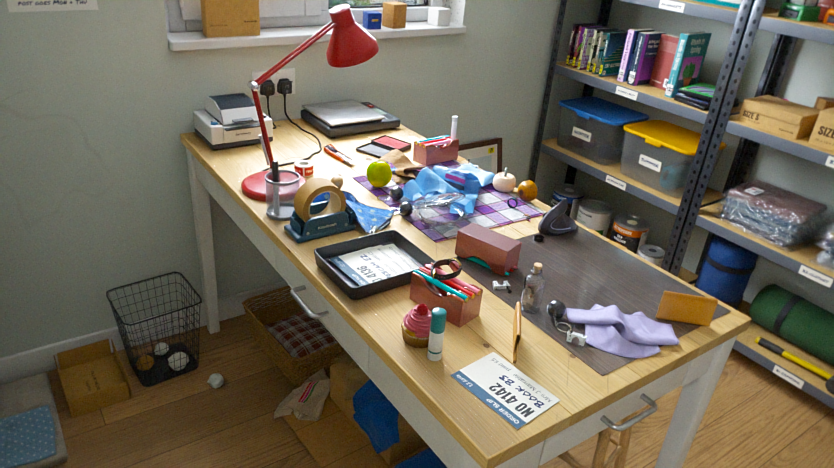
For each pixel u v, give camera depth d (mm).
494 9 2439
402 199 1615
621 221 2702
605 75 2536
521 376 1041
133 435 1823
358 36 1527
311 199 1364
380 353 1094
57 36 1651
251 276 2339
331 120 1981
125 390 1927
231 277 2291
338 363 1942
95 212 1909
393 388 1127
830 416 2105
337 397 1946
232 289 2316
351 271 1279
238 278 2310
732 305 2327
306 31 2057
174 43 1798
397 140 1971
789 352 2162
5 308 1880
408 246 1360
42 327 1971
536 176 3026
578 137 2705
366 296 1211
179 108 1917
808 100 2165
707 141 2182
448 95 2496
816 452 1954
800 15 1892
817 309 2173
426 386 1006
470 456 939
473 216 1557
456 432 938
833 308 2245
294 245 1374
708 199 2410
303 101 2145
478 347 1104
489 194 1682
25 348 1969
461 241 1353
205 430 1860
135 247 2031
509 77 2641
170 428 1857
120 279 2050
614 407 1100
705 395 1321
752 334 2292
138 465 1731
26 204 1787
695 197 2268
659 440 1955
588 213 2778
